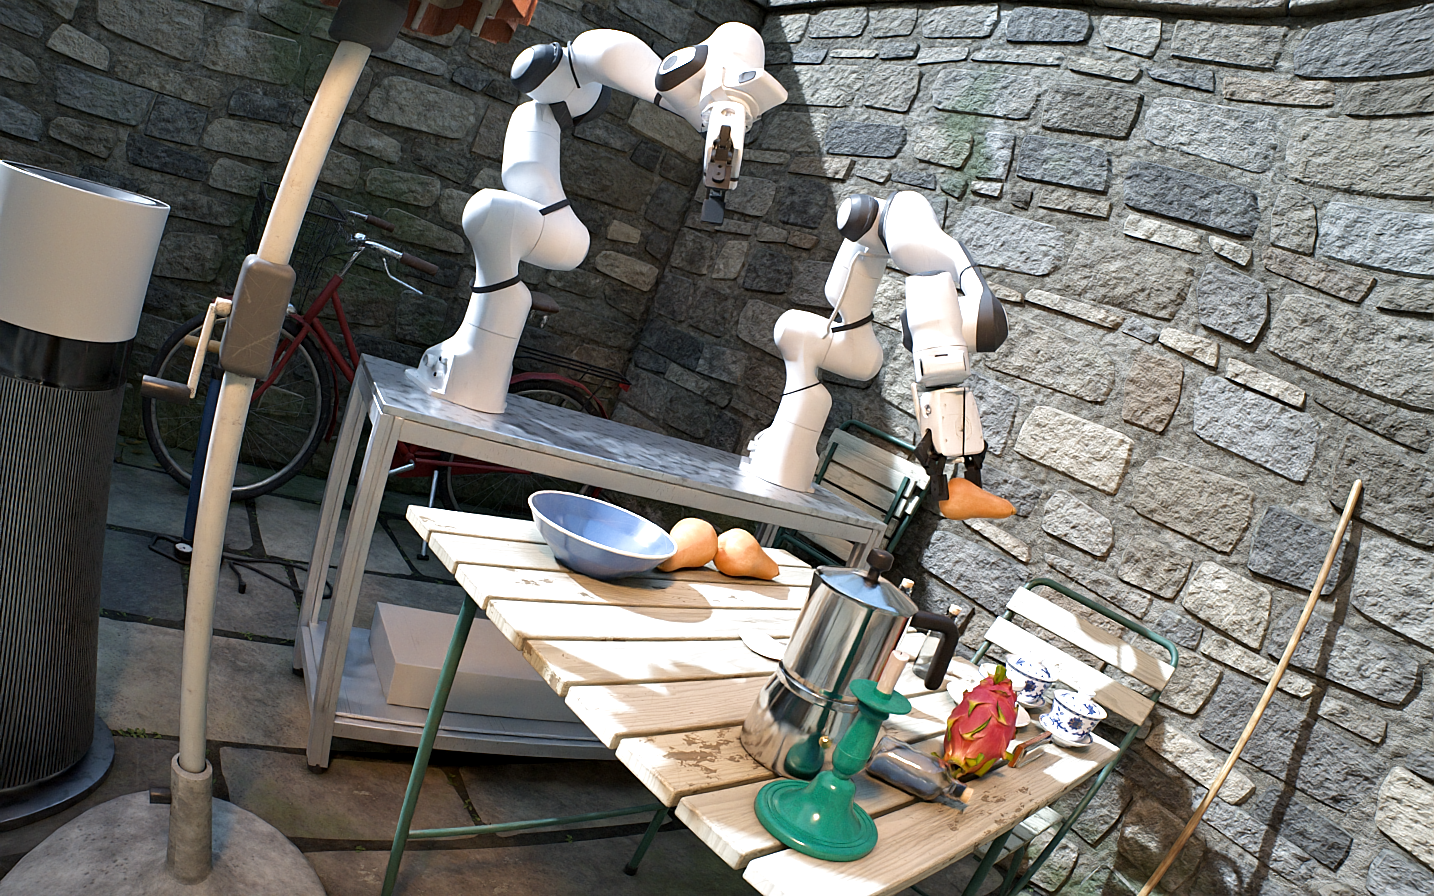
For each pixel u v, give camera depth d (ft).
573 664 2.324
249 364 2.370
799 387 6.001
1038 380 6.890
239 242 7.974
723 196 3.743
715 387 10.215
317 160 2.334
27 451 2.544
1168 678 4.325
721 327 10.302
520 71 4.600
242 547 6.796
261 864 3.121
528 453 4.494
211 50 6.877
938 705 3.015
